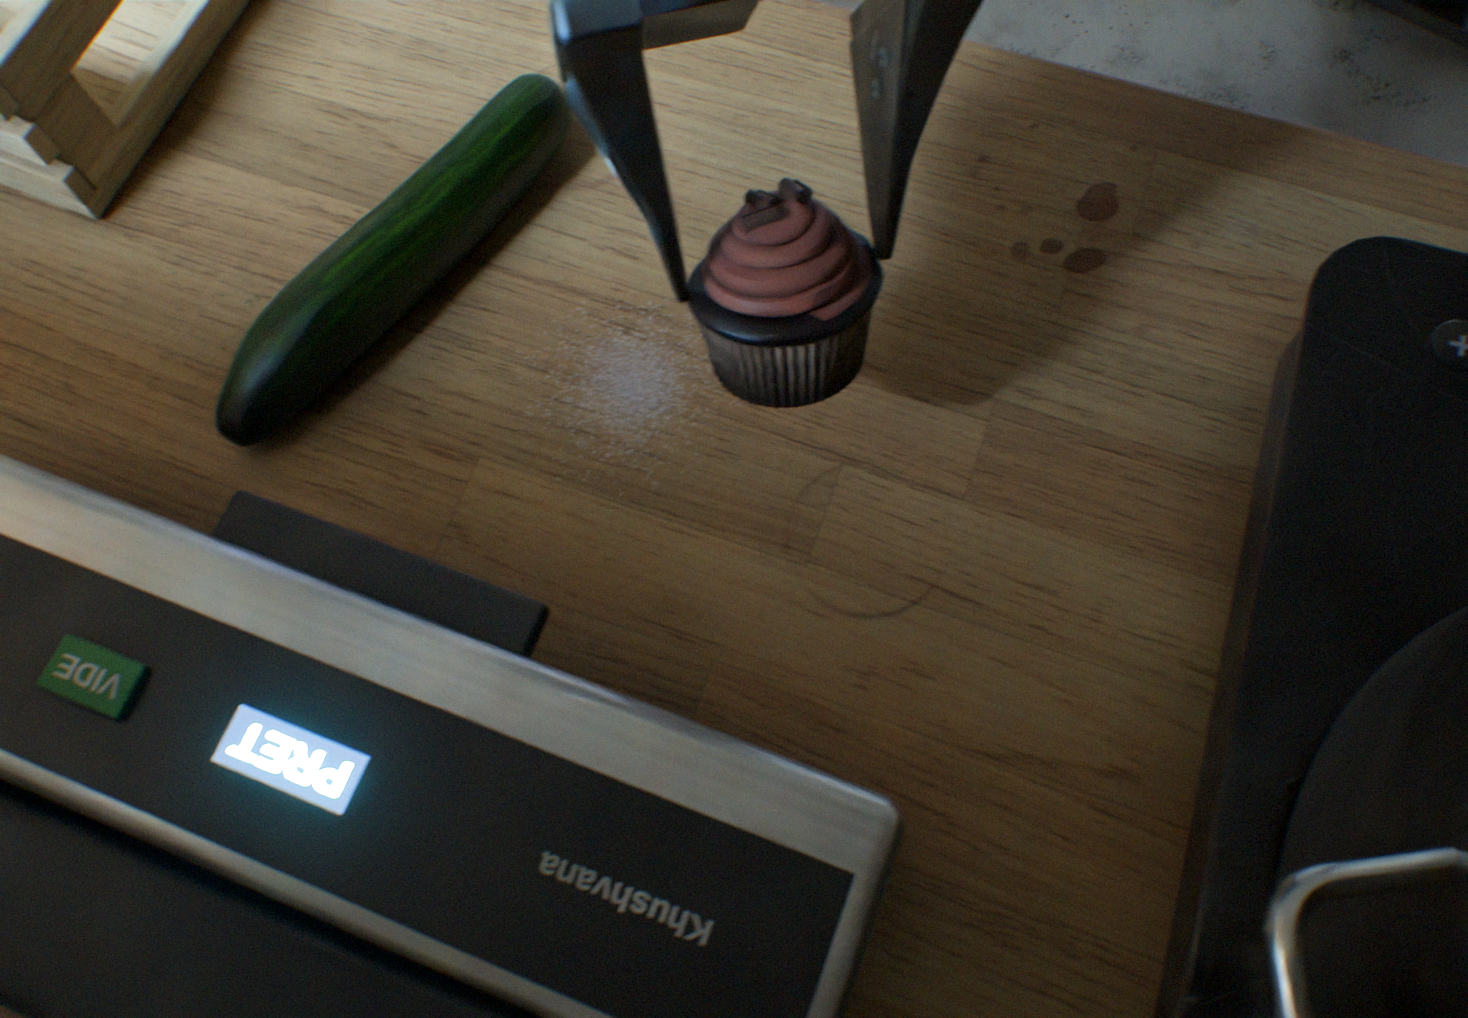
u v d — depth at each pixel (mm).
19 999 349
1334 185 497
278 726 363
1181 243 491
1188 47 643
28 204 525
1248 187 499
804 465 464
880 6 348
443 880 345
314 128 533
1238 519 448
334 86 540
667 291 495
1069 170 506
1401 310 407
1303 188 497
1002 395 471
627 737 358
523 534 460
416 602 391
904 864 411
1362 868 248
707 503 461
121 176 521
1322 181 498
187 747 363
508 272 501
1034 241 495
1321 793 331
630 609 447
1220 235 491
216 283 506
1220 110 513
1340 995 292
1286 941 242
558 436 474
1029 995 394
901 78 338
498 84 536
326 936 353
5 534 391
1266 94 630
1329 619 371
